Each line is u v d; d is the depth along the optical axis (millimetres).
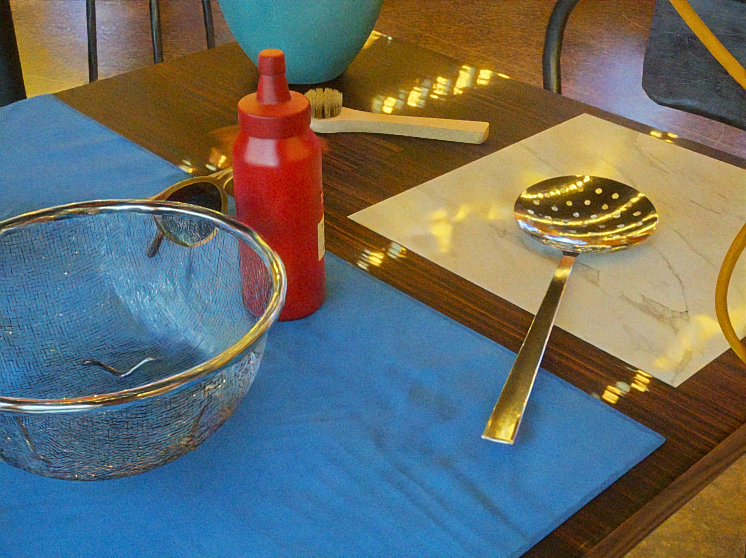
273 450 615
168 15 3732
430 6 3805
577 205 858
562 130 1000
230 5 1043
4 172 929
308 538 556
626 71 3247
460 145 974
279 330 719
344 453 613
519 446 617
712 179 911
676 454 612
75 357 694
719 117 1311
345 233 835
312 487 589
